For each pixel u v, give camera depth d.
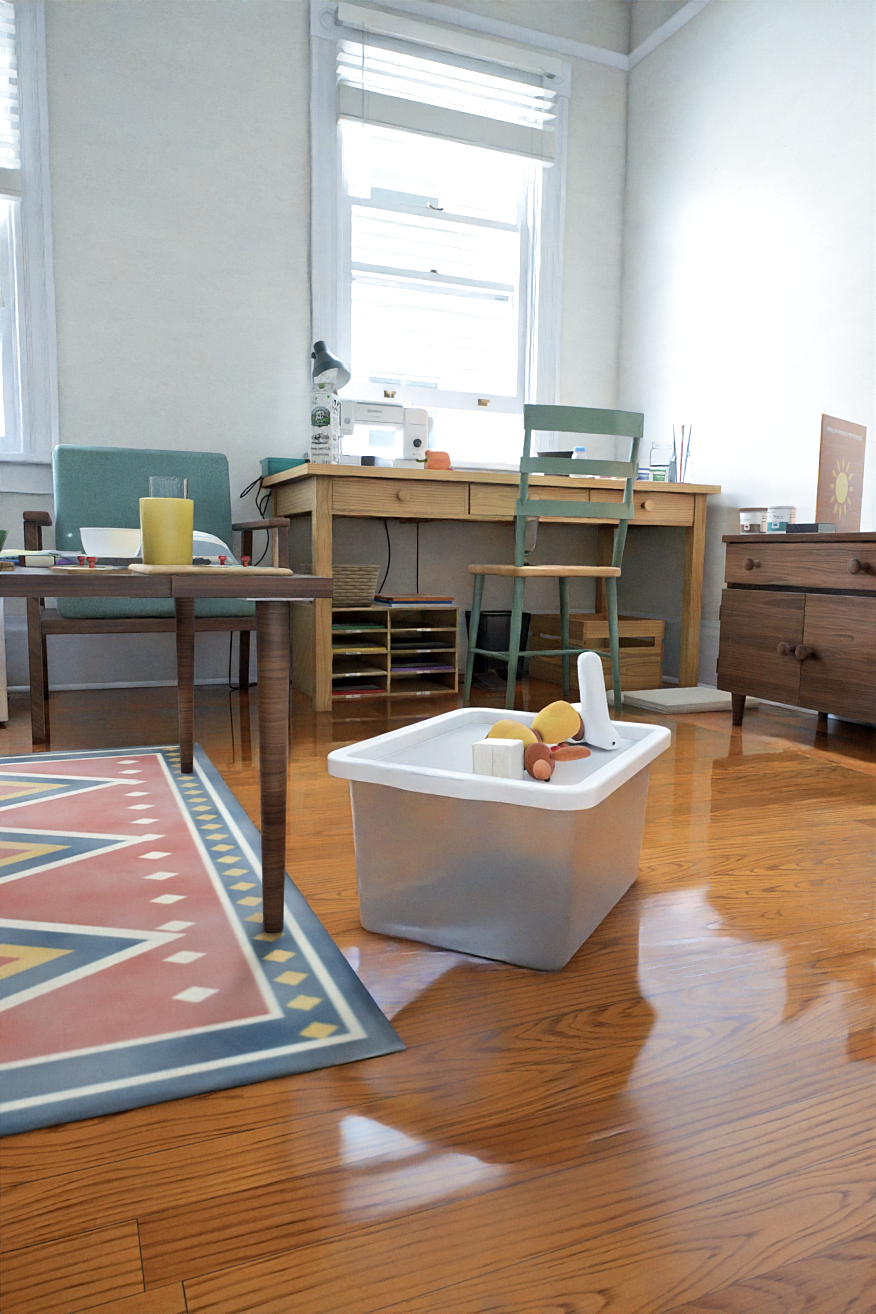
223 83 3.057
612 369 3.774
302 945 1.093
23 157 2.839
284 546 2.490
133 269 3.016
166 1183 0.685
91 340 2.991
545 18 3.478
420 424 3.227
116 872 1.330
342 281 3.274
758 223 3.003
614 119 3.643
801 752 2.249
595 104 3.603
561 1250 0.625
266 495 3.271
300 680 3.125
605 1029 0.918
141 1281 0.593
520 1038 0.898
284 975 1.014
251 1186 0.683
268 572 1.057
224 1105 0.782
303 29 3.137
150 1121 0.759
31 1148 0.722
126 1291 0.585
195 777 1.894
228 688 3.155
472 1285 0.594
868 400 2.618
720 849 1.490
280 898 1.116
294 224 3.202
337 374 2.940
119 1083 0.805
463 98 3.339
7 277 2.915
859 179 2.622
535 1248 0.626
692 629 3.236
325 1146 0.730
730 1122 0.769
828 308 2.742
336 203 3.230
